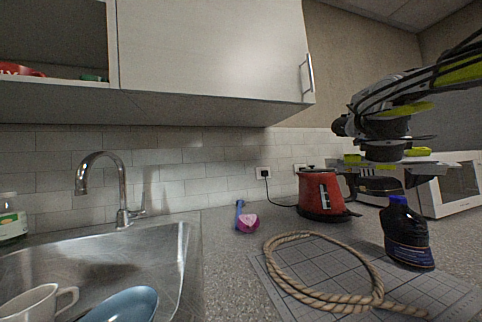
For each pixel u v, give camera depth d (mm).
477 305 188
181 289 238
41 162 515
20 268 383
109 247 453
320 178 480
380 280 225
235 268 280
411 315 178
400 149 270
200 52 386
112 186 567
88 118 499
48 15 365
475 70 158
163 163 627
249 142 753
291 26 487
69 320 319
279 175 784
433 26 1259
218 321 189
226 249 343
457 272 242
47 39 431
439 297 201
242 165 729
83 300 367
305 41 498
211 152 691
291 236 369
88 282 423
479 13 1057
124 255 459
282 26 476
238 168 722
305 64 488
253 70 428
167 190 621
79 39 437
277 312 196
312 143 870
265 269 270
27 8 347
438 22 1233
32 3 337
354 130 314
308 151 855
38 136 519
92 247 442
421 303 194
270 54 451
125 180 523
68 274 416
